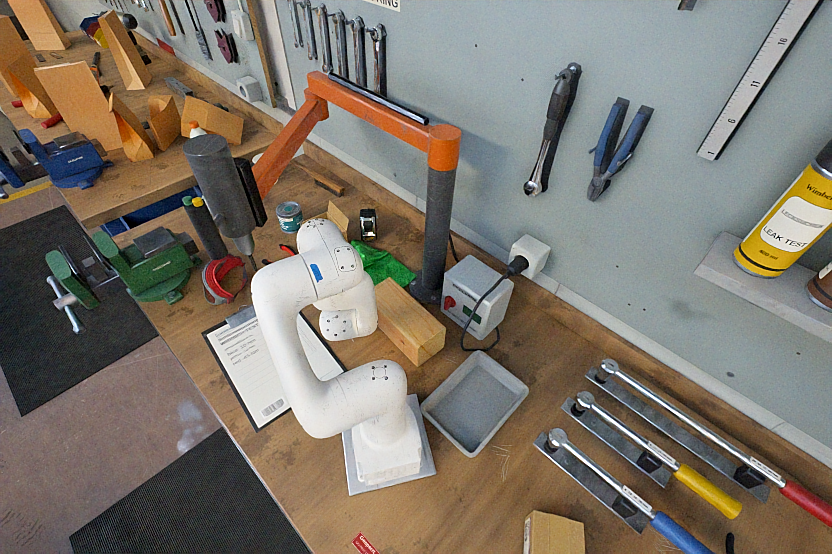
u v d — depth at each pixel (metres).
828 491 0.755
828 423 0.689
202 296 1.064
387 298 0.959
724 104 0.561
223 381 0.900
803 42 0.477
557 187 0.825
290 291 0.575
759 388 0.744
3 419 1.707
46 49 2.220
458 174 1.012
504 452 0.809
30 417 1.716
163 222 1.263
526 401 0.884
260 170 0.785
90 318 2.064
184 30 1.754
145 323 2.049
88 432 1.678
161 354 1.936
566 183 0.805
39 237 2.463
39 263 2.316
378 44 0.944
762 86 0.523
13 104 1.744
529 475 0.780
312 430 0.567
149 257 1.003
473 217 1.057
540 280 1.032
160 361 1.910
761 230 0.548
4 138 3.248
